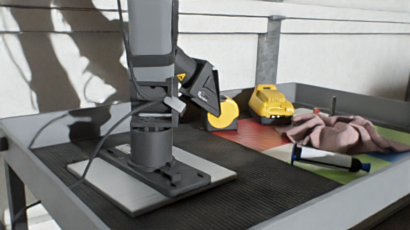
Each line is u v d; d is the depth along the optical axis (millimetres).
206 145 702
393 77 1810
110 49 863
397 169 494
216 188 527
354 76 1578
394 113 888
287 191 526
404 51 1823
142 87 517
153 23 458
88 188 512
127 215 447
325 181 563
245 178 563
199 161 597
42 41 766
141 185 505
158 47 478
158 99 506
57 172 560
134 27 461
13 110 760
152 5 445
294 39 1275
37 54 765
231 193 513
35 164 445
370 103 930
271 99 843
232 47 1103
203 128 806
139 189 493
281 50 1245
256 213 463
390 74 1783
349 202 426
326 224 403
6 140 568
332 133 699
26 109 775
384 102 903
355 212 442
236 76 1140
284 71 1279
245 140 737
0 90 737
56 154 630
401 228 2014
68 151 646
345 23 1393
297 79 1335
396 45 1757
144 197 472
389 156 677
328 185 550
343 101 986
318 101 1044
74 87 829
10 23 694
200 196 501
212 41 1050
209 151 671
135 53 481
